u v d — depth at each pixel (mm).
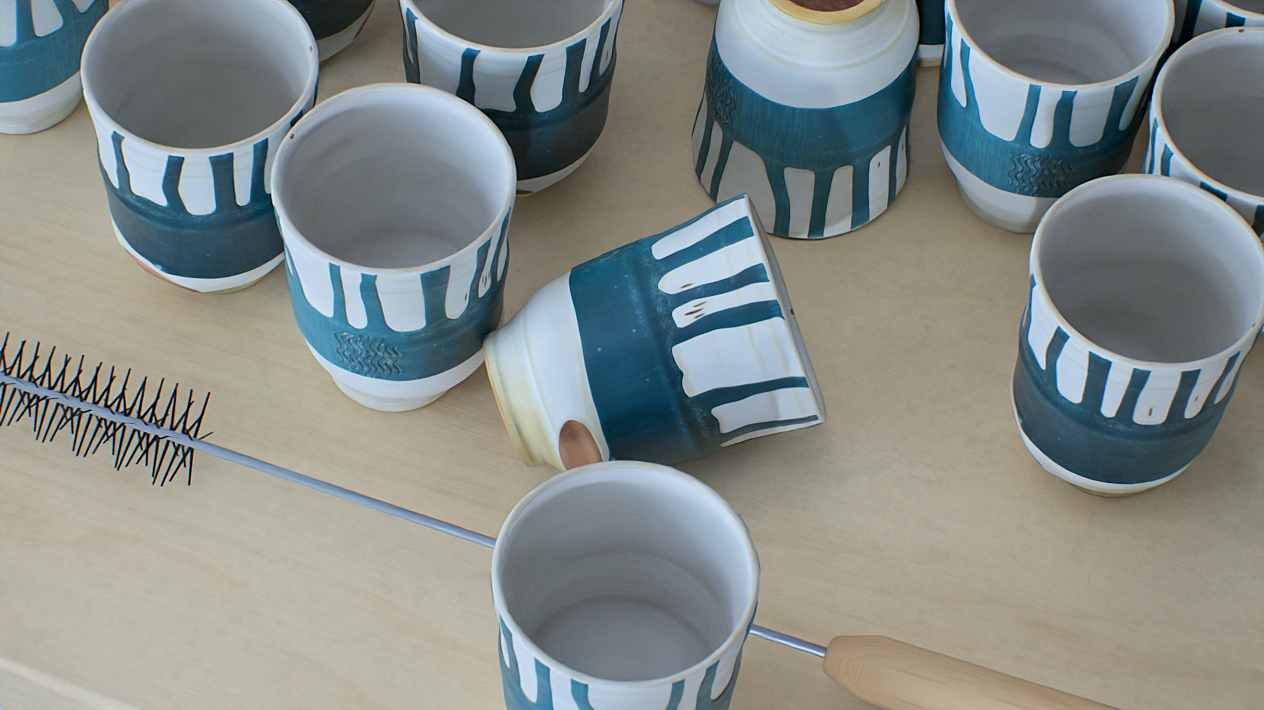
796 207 1146
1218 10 1103
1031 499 1096
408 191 1101
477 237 1098
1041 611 1070
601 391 1041
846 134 1119
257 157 1055
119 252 1144
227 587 1063
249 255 1099
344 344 1059
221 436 1099
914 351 1132
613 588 1026
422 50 1097
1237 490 1102
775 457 1102
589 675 1034
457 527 1056
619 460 1055
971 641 1062
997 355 1132
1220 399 1045
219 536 1075
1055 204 1045
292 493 1086
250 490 1086
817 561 1078
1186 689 1053
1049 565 1081
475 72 1086
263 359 1118
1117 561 1082
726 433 1055
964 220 1167
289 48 1093
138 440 1096
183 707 1035
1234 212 1047
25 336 1120
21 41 1115
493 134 1054
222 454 1073
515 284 1142
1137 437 1042
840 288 1147
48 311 1127
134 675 1041
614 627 1039
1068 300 1092
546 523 982
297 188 1064
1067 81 1177
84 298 1131
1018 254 1159
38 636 1048
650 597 1026
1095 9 1143
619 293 1046
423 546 1076
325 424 1103
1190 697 1052
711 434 1053
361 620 1057
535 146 1120
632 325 1040
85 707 1041
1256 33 1097
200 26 1104
